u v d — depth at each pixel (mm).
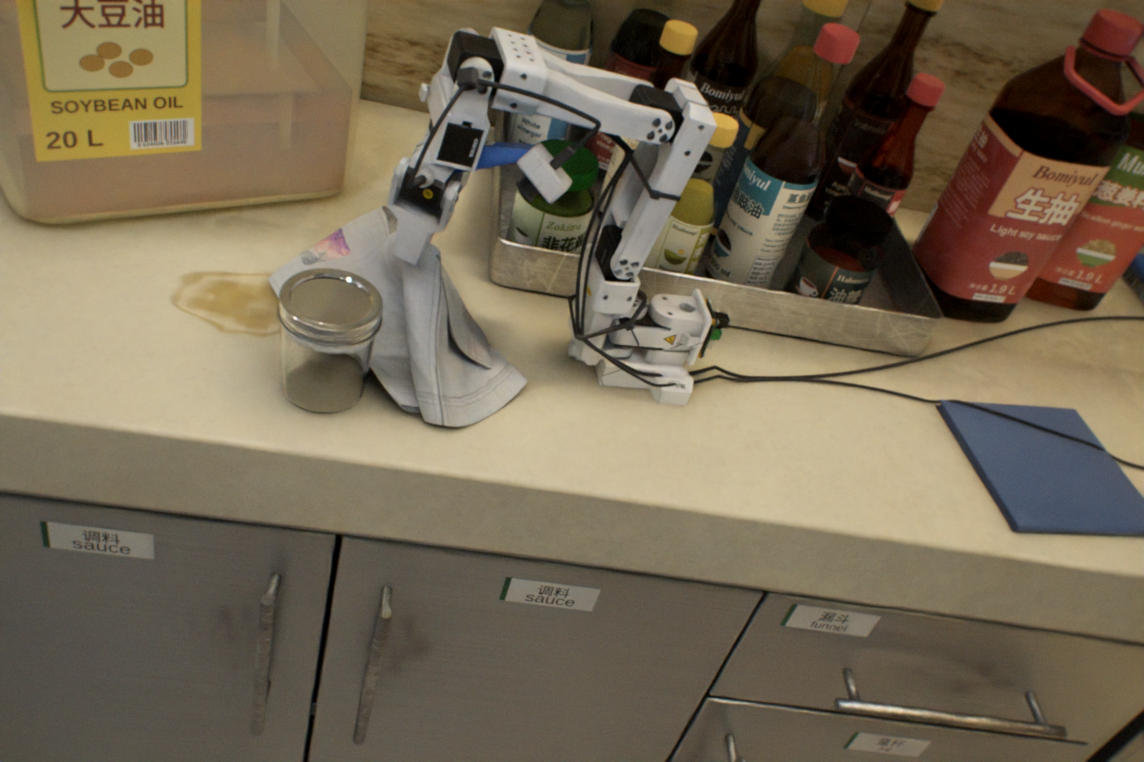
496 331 891
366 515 783
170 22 783
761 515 798
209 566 857
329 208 970
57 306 790
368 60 1117
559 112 679
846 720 1038
